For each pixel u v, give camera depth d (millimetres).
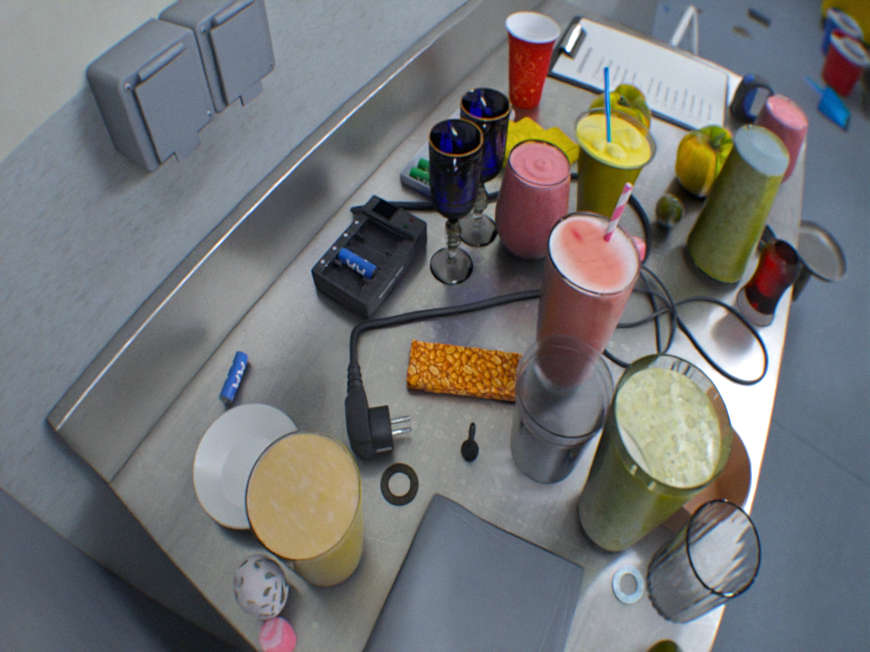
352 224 615
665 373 360
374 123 656
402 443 503
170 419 518
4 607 218
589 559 441
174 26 347
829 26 2687
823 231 1474
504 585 422
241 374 536
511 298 582
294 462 368
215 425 488
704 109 782
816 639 1130
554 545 449
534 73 722
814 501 1336
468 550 434
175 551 448
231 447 493
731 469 445
